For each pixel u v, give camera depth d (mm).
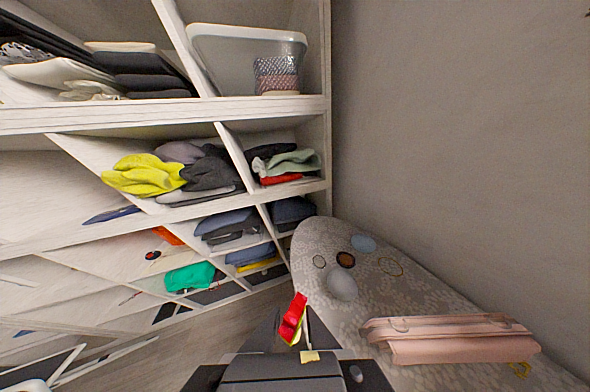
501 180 183
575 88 125
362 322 235
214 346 682
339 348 81
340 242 423
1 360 555
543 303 185
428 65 212
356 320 239
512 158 169
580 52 119
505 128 167
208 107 305
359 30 293
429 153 250
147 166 333
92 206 503
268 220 615
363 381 56
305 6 309
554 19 124
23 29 215
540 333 197
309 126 512
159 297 686
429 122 234
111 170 307
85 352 699
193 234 541
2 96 222
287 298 857
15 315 449
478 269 240
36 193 395
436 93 214
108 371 642
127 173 308
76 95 277
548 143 145
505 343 144
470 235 235
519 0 135
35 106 233
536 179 159
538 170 156
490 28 154
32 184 393
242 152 567
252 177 600
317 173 602
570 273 159
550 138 144
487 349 143
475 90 178
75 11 308
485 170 193
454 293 260
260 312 801
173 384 583
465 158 208
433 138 237
